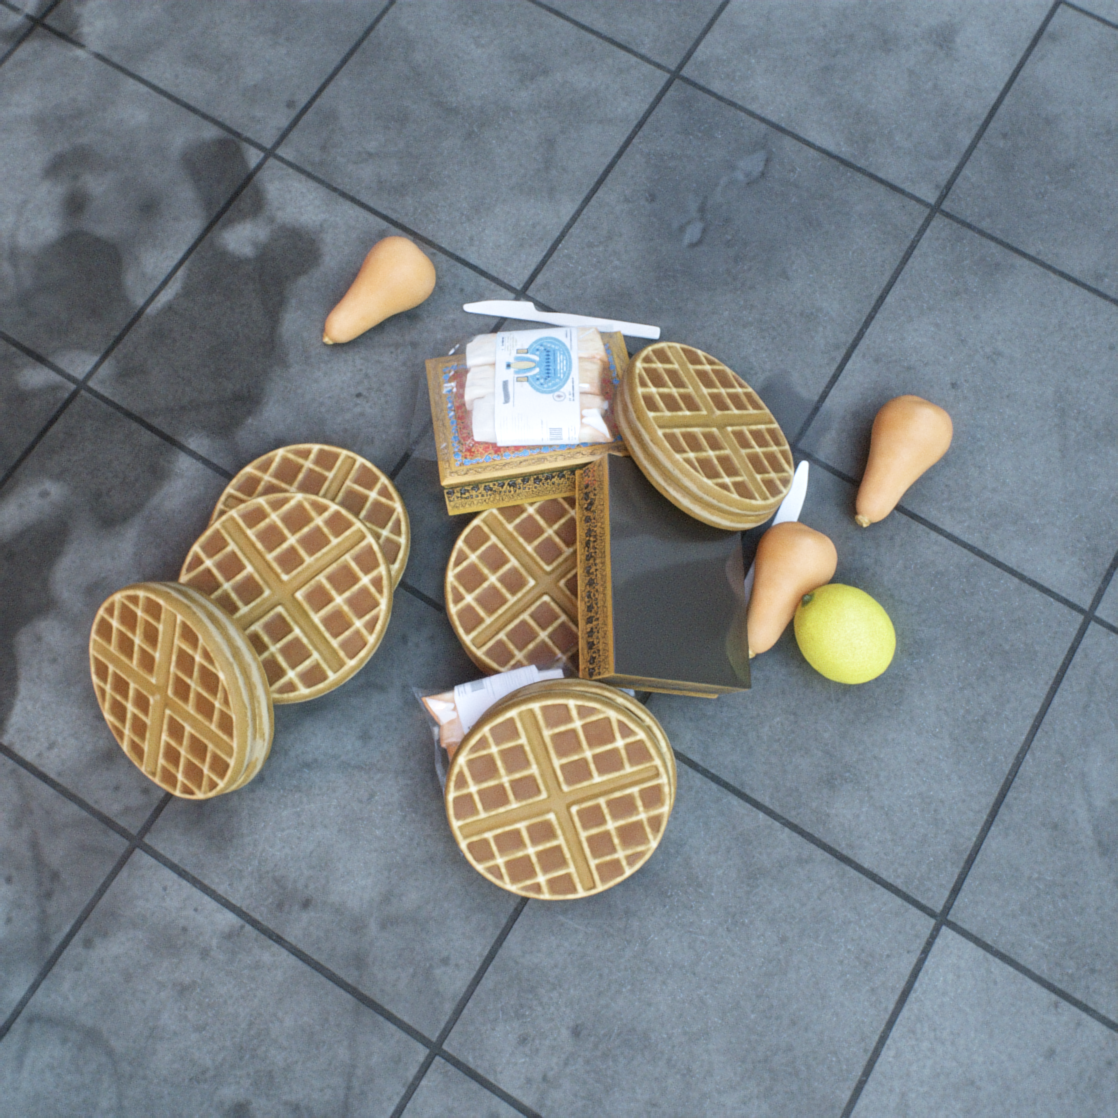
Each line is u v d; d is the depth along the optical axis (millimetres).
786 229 999
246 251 989
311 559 829
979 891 836
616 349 906
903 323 973
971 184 1014
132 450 933
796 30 1062
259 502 843
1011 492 928
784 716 873
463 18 1064
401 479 928
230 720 745
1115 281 986
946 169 1018
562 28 1061
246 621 820
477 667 882
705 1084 796
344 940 822
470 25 1061
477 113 1033
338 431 940
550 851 791
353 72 1045
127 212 1000
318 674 806
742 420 887
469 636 851
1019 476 932
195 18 1062
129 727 818
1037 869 840
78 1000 809
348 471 893
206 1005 809
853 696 878
